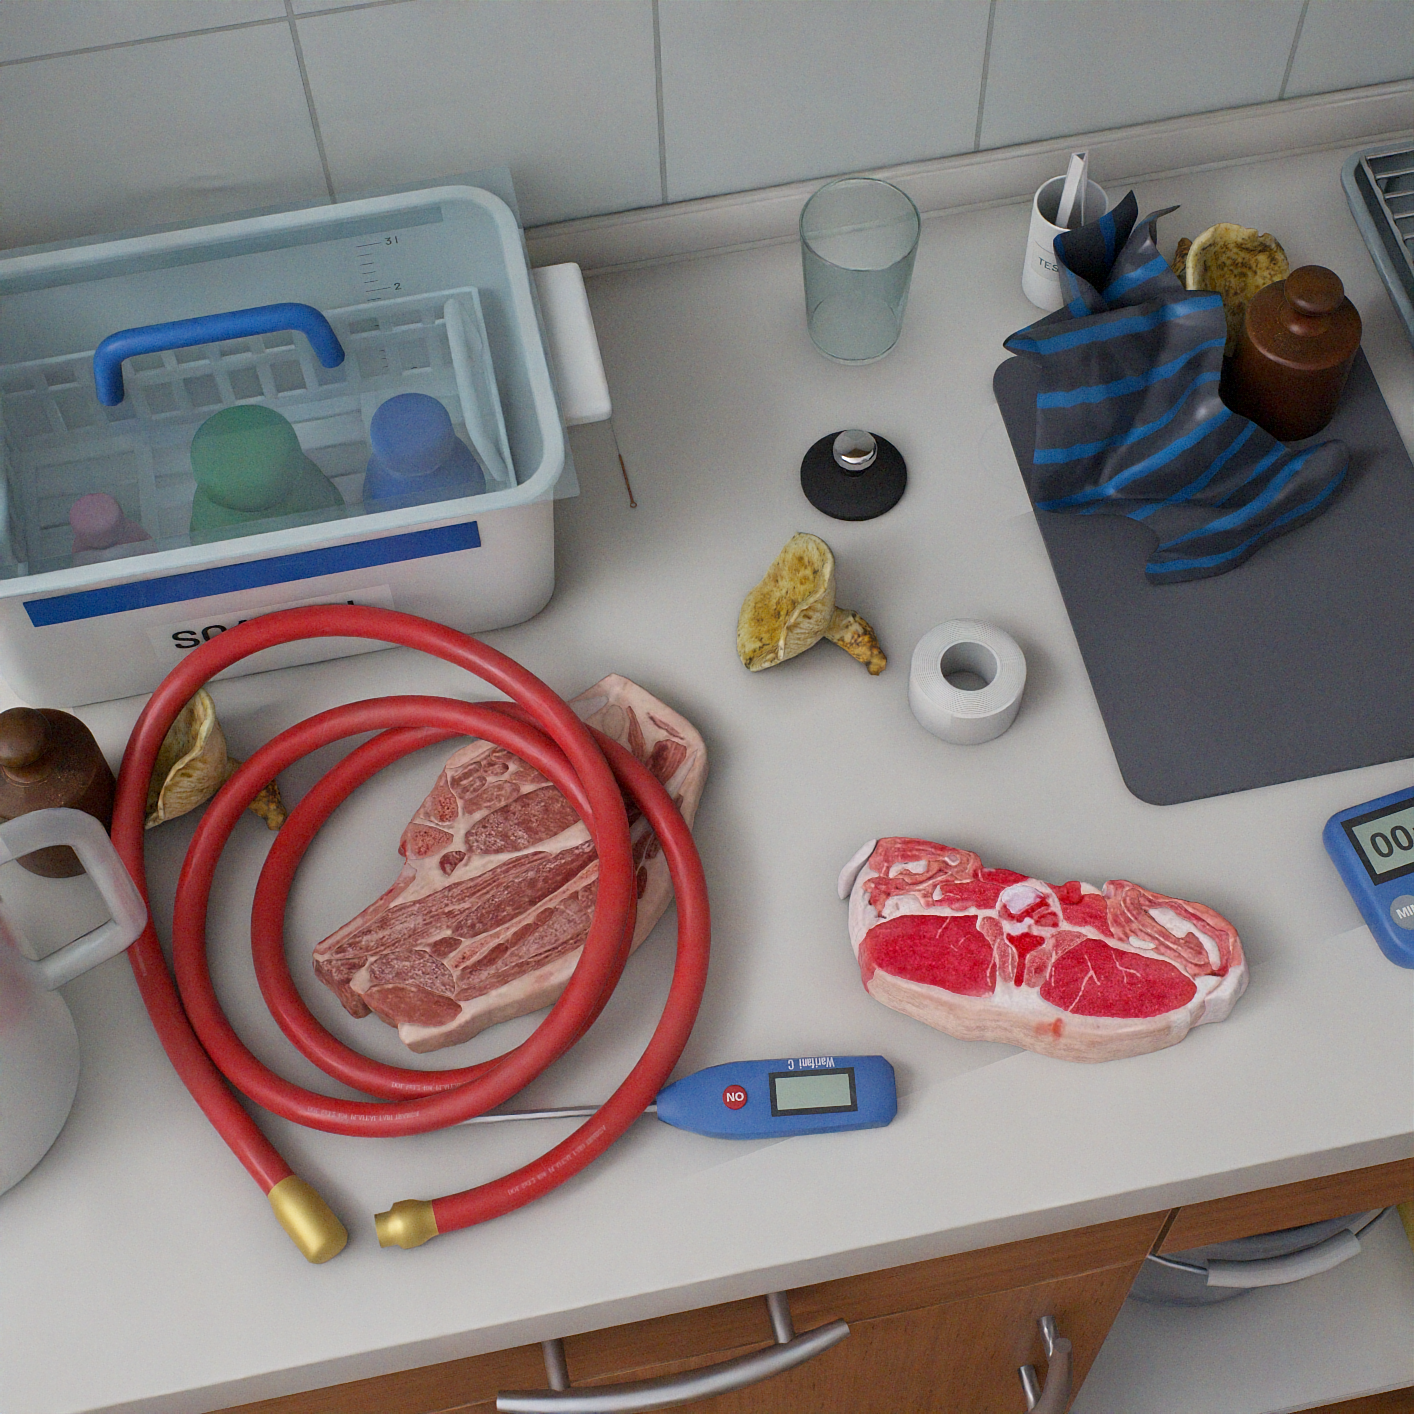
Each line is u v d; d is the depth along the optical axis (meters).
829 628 0.997
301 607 0.958
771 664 0.980
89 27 0.935
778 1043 0.923
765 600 1.011
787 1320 0.981
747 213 1.104
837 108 1.063
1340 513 1.038
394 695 1.004
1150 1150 0.899
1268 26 1.075
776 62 1.030
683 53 1.014
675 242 1.111
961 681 1.003
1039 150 1.109
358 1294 0.876
